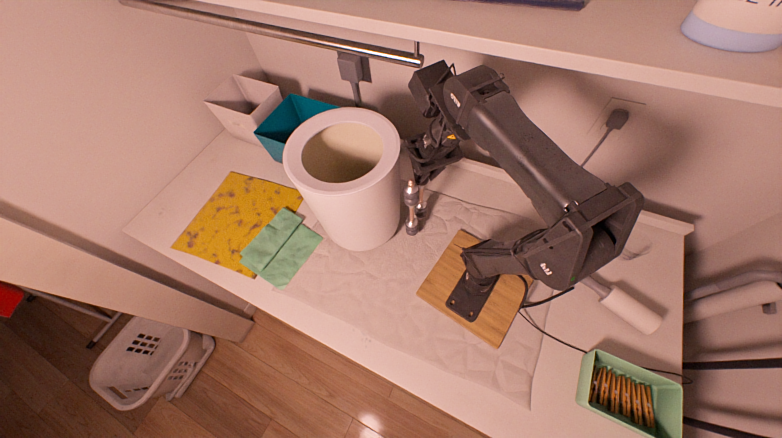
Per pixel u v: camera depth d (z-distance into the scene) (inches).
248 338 63.00
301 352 60.72
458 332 26.42
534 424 22.67
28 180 26.89
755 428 23.66
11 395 61.05
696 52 13.21
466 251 22.79
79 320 68.18
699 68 12.67
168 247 33.49
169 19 32.34
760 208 28.93
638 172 31.59
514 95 30.81
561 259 12.70
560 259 12.76
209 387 58.80
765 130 23.76
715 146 26.29
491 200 33.18
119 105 31.00
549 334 25.77
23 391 61.26
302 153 25.04
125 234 35.98
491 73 15.02
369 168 30.21
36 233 27.20
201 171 39.09
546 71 27.52
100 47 28.12
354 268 30.33
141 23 30.27
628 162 31.18
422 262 30.07
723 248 33.10
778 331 24.67
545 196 12.66
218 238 33.48
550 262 13.49
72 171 29.44
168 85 34.52
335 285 29.57
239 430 54.72
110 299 35.21
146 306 39.76
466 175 35.23
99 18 27.37
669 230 29.53
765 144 24.52
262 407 56.31
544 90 29.02
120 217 34.82
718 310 28.99
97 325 67.23
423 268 29.73
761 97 12.16
